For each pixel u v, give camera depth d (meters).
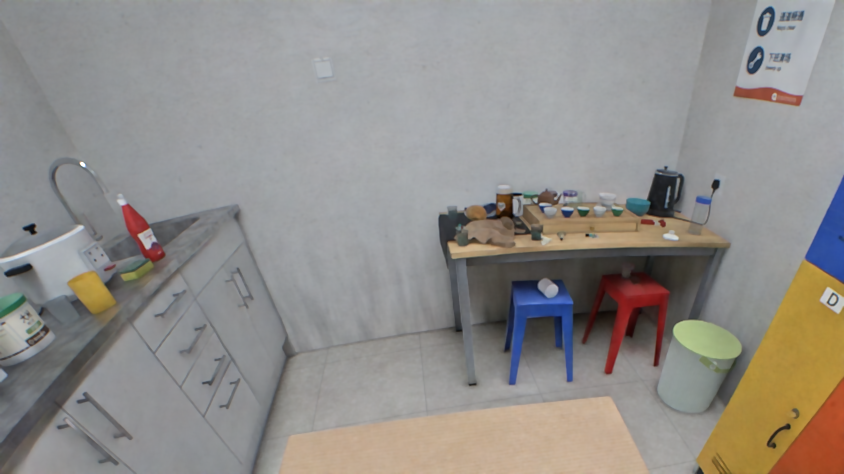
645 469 0.943
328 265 1.890
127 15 0.917
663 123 1.628
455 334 2.317
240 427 1.486
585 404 1.098
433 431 1.037
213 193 1.472
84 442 0.738
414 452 0.993
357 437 1.025
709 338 1.654
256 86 1.216
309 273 1.896
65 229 0.838
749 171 1.372
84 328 0.788
